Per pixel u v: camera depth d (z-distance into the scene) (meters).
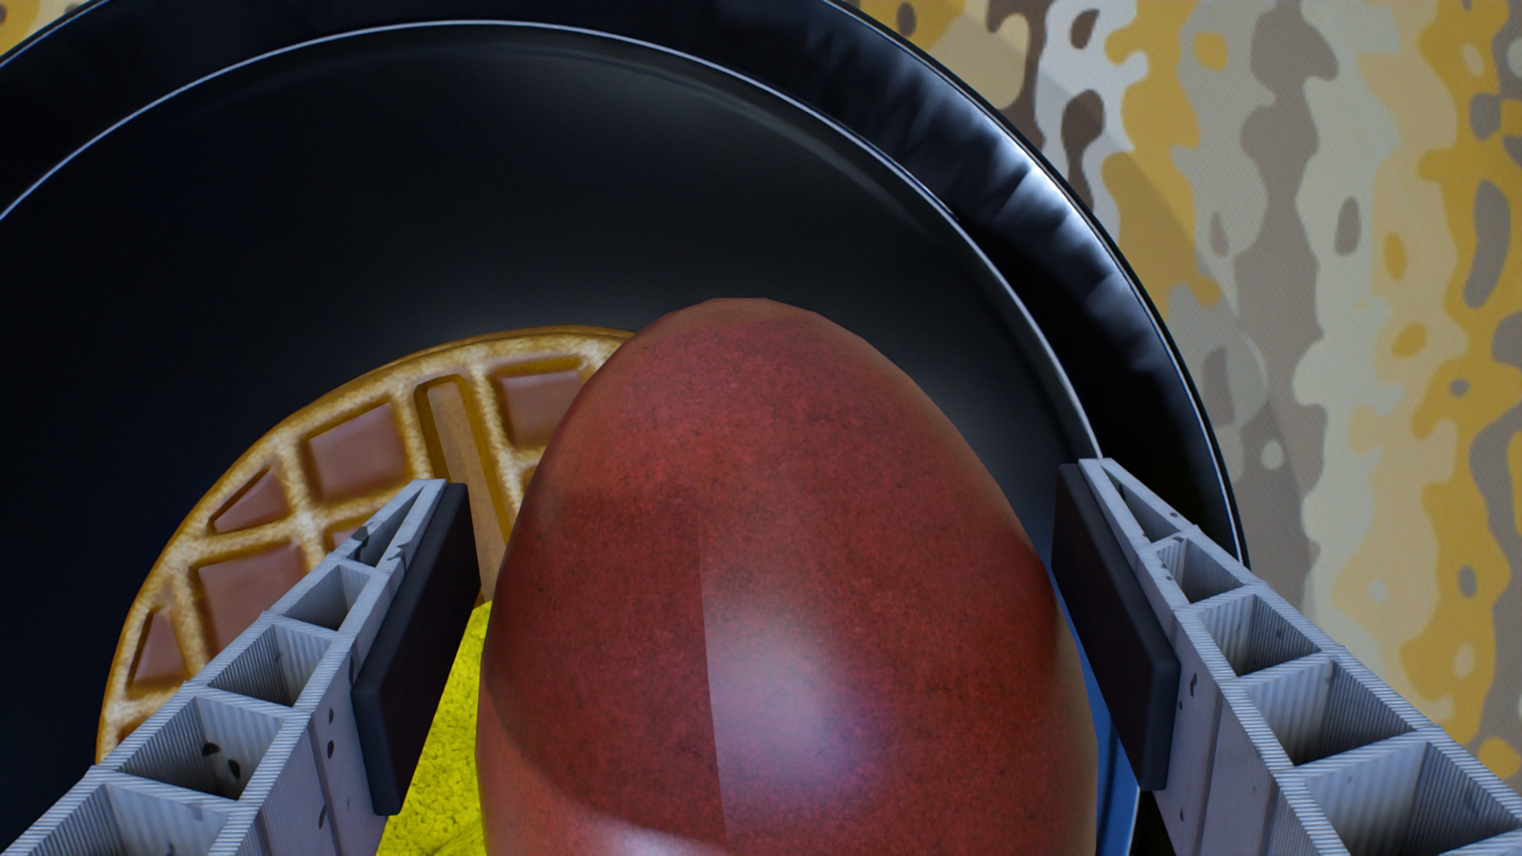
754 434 0.106
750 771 0.097
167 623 0.253
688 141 0.354
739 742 0.098
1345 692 0.087
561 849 0.103
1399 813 0.081
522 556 0.113
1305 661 0.087
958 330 0.350
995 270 0.353
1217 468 0.327
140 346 0.339
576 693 0.103
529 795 0.106
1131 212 0.358
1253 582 0.098
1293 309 0.356
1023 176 0.340
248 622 0.255
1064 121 0.361
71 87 0.338
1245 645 0.098
